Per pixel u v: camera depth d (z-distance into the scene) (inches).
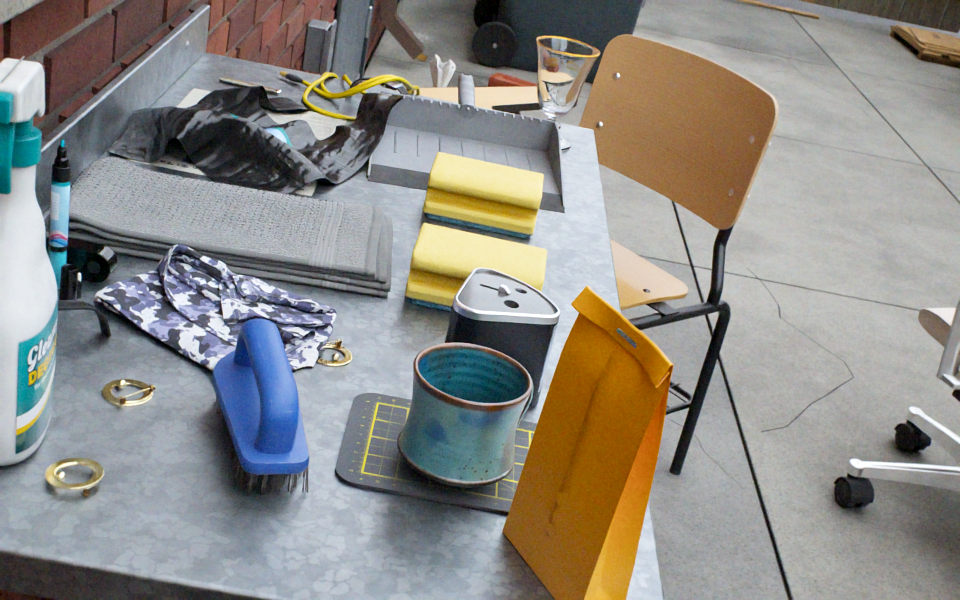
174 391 37.27
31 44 44.79
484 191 52.79
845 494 101.92
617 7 206.25
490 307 38.58
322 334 41.88
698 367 120.97
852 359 129.75
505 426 34.04
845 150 205.24
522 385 35.19
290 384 32.73
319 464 35.27
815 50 278.27
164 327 39.93
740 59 254.09
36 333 31.22
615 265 95.05
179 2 65.53
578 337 31.21
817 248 158.91
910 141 219.33
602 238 55.62
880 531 100.25
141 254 44.82
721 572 90.91
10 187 29.02
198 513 32.19
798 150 199.62
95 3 51.31
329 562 31.43
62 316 40.03
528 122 64.26
